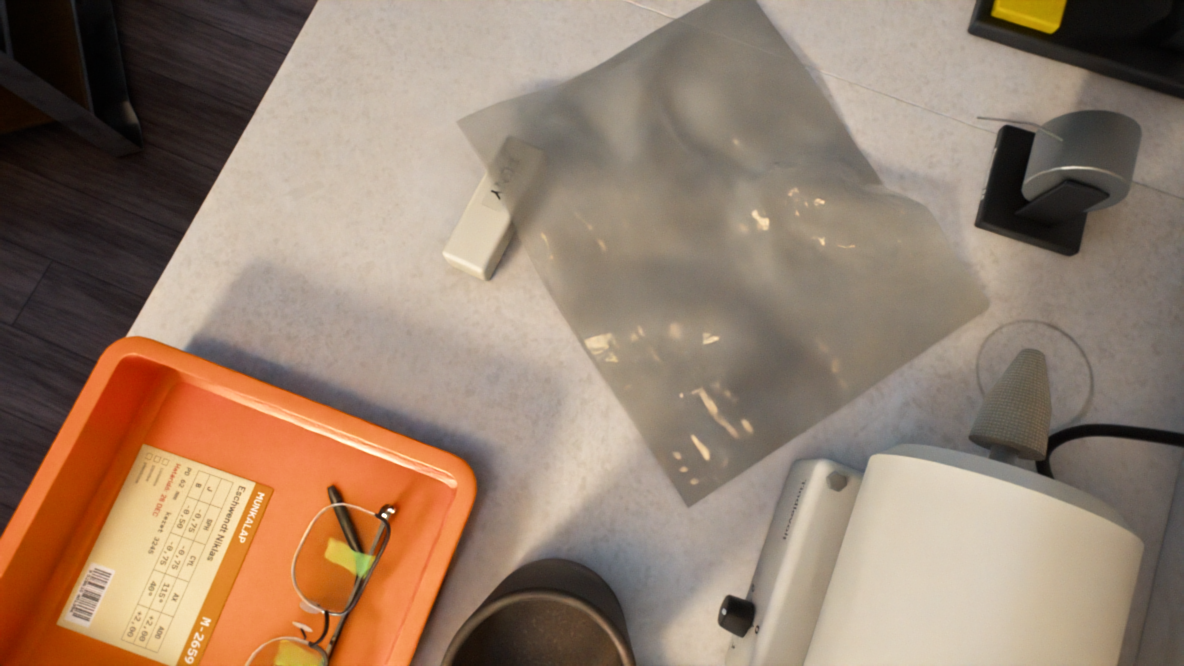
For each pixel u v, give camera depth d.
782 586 0.305
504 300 0.384
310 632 0.343
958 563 0.223
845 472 0.315
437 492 0.357
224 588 0.347
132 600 0.346
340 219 0.394
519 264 0.388
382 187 0.398
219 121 1.391
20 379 1.280
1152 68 0.401
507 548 0.355
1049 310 0.382
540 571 0.304
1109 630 0.217
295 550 0.351
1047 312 0.382
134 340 0.338
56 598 0.346
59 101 1.177
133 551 0.351
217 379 0.334
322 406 0.331
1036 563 0.216
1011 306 0.383
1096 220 0.394
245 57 1.422
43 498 0.323
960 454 0.242
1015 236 0.386
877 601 0.236
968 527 0.226
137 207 1.352
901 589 0.231
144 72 1.414
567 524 0.358
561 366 0.376
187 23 1.438
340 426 0.329
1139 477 0.363
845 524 0.310
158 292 0.384
